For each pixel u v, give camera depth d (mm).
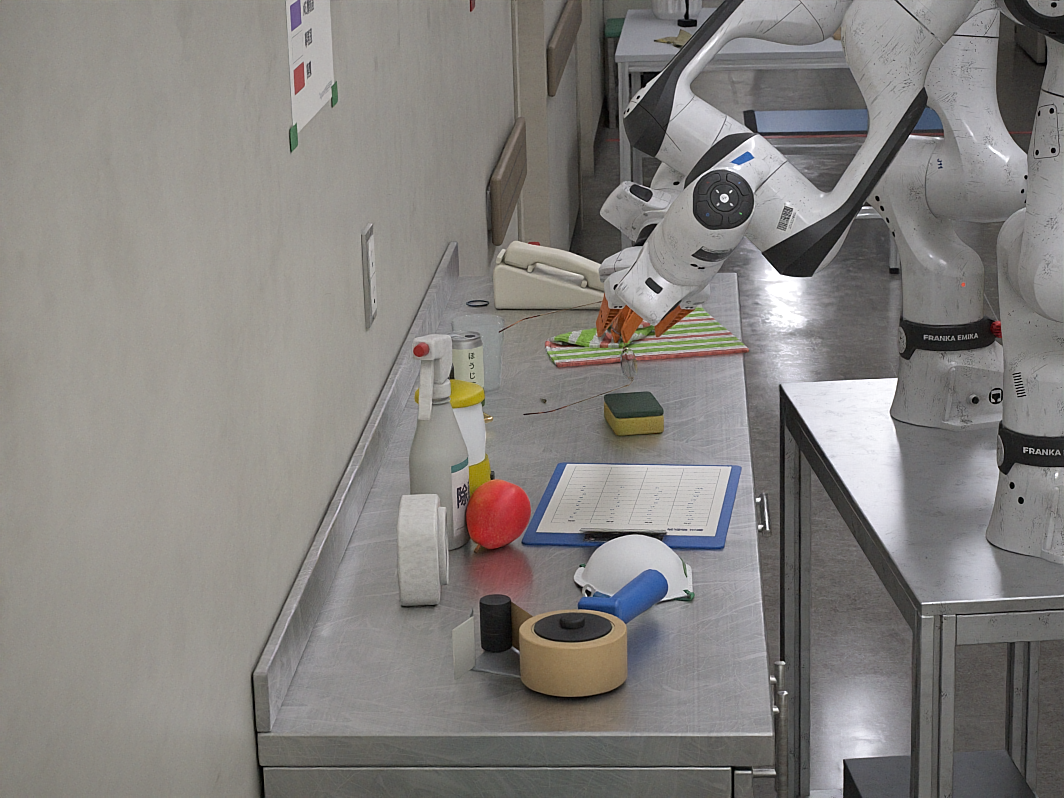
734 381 3370
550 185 6900
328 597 2583
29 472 1499
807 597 3605
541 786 2236
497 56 5093
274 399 2368
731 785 2225
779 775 2546
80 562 1620
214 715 2060
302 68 2553
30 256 1506
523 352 3559
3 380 1445
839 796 3688
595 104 10080
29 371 1501
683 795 2229
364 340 3013
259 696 2230
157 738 1843
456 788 2242
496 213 4785
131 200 1777
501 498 2692
